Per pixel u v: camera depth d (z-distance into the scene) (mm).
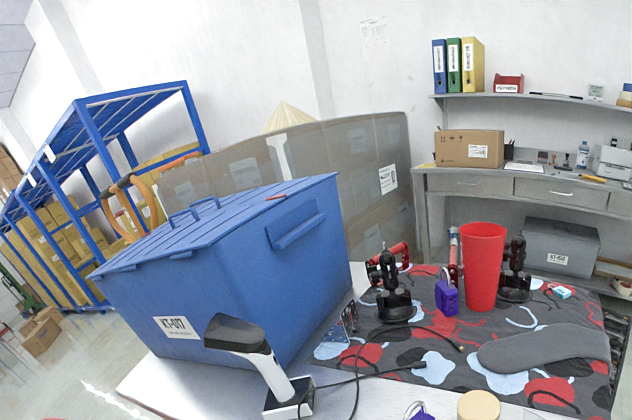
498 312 589
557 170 1359
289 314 491
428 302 620
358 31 1099
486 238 457
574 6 786
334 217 528
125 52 1059
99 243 2738
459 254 2026
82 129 1001
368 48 1190
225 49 1166
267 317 439
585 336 529
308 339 572
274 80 1273
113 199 2462
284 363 511
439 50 1019
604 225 1800
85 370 2002
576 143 1432
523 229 1675
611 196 1221
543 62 1090
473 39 940
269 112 1473
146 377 555
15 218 2059
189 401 493
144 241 426
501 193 1407
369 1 937
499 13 913
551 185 1289
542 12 857
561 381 473
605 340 522
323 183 458
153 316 451
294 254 455
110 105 962
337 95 1483
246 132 1761
